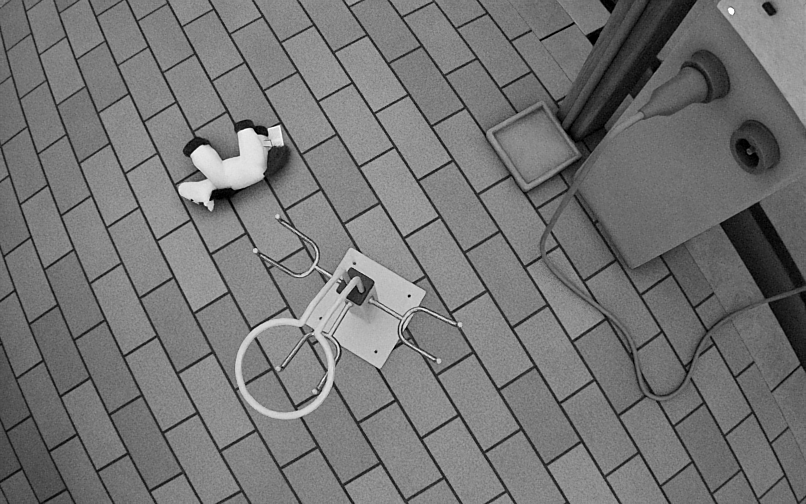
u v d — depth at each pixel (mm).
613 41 1059
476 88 1498
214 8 1543
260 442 1327
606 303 1395
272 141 1465
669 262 1415
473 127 1477
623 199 1252
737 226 1592
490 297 1396
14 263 1402
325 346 887
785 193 1331
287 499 1303
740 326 1385
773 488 1304
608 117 1403
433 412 1344
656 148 1034
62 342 1364
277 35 1525
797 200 1300
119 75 1504
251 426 1334
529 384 1358
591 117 1330
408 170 1454
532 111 1465
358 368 1362
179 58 1513
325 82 1498
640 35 1001
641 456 1325
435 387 1355
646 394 1344
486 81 1502
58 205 1432
